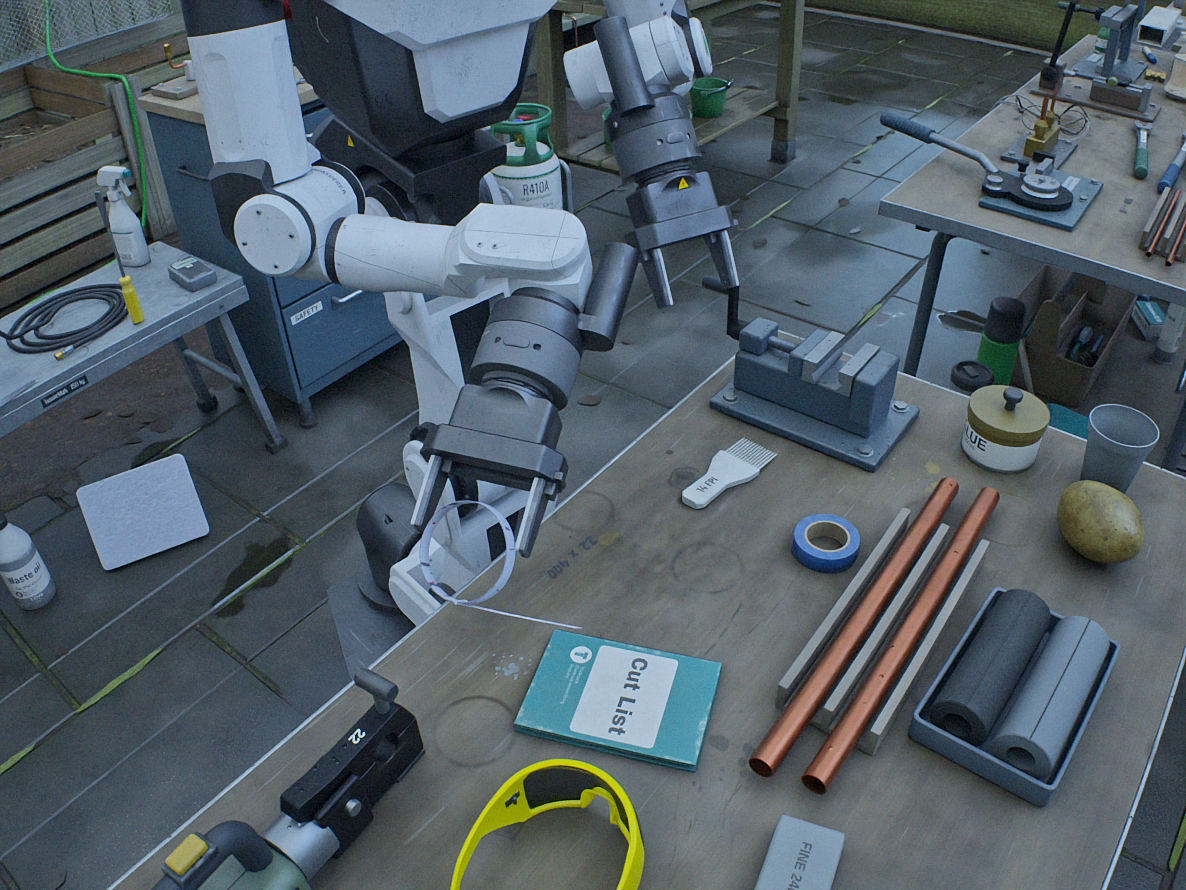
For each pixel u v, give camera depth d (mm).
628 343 2724
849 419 1018
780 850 640
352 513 2186
